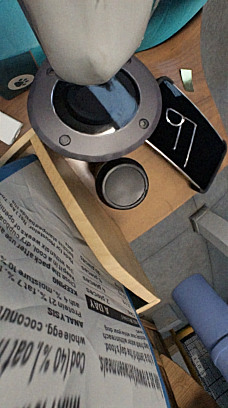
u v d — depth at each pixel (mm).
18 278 55
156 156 303
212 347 991
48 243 99
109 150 136
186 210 1260
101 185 189
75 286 90
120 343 68
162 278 1497
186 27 224
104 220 219
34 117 112
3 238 67
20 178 129
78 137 127
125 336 78
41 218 117
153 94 125
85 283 104
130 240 354
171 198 342
